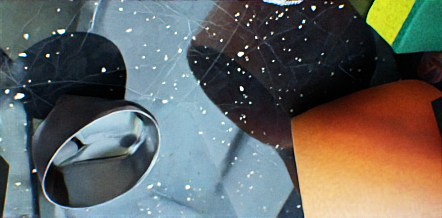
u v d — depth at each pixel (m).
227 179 0.313
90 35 0.215
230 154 0.299
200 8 0.228
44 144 0.213
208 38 0.240
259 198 0.340
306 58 0.274
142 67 0.236
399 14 0.255
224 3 0.232
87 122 0.209
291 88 0.285
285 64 0.271
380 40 0.289
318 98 0.299
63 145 0.208
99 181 0.240
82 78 0.227
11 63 0.209
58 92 0.226
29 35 0.204
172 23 0.227
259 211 0.349
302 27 0.259
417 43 0.260
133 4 0.214
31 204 0.262
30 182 0.253
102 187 0.240
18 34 0.202
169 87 0.250
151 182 0.288
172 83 0.249
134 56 0.231
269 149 0.311
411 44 0.259
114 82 0.235
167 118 0.262
